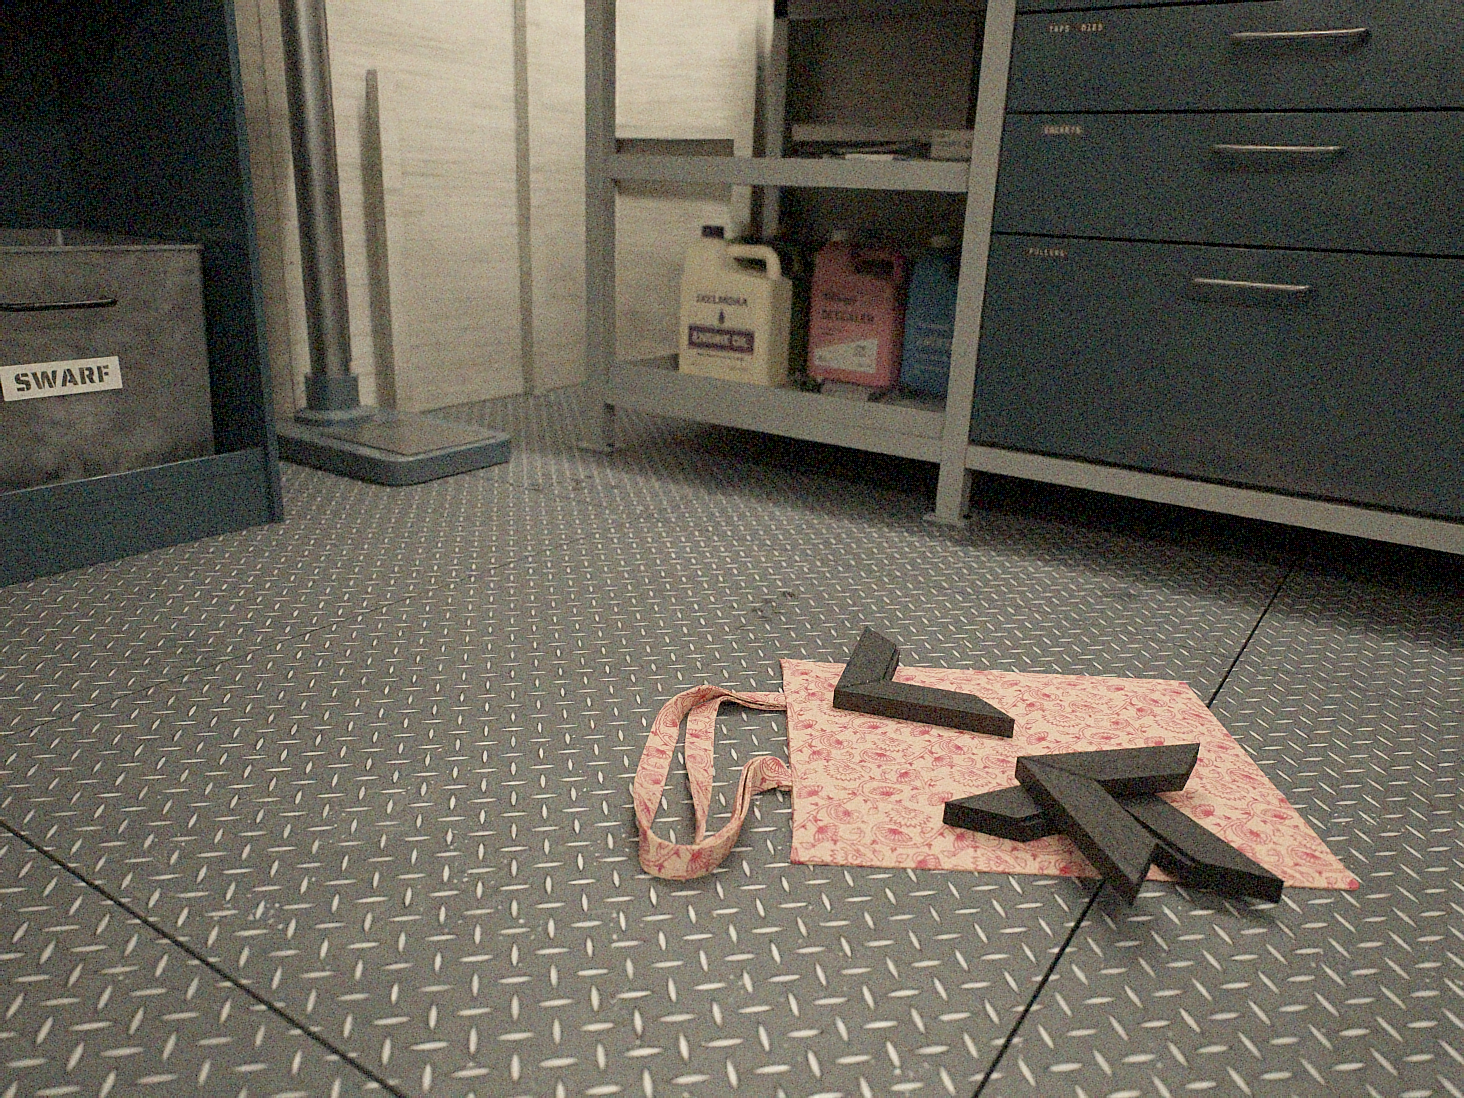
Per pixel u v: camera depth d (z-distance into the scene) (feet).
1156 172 4.711
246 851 2.678
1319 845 2.875
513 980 2.283
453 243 7.705
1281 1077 2.120
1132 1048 2.174
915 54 7.393
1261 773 3.234
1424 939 2.544
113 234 5.151
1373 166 4.281
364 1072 2.054
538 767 3.113
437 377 7.830
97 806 2.842
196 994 2.214
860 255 6.939
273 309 6.660
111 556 4.592
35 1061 2.038
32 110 5.242
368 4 6.780
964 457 5.513
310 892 2.535
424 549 4.902
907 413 5.701
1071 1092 2.060
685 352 6.773
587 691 3.592
